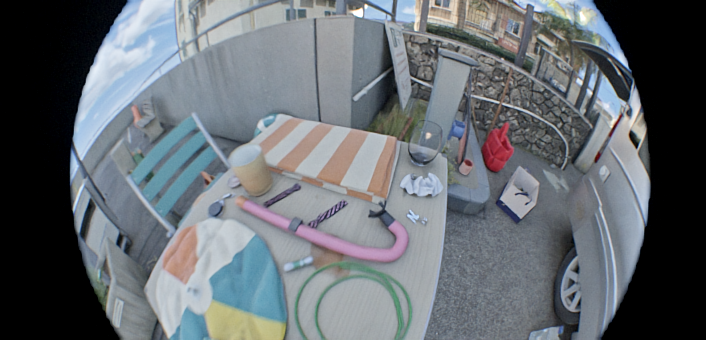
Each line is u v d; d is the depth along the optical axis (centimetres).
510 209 113.8
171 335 9.0
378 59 127.5
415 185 41.4
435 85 51.1
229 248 26.7
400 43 153.7
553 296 57.2
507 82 151.5
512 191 108.5
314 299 24.3
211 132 177.6
